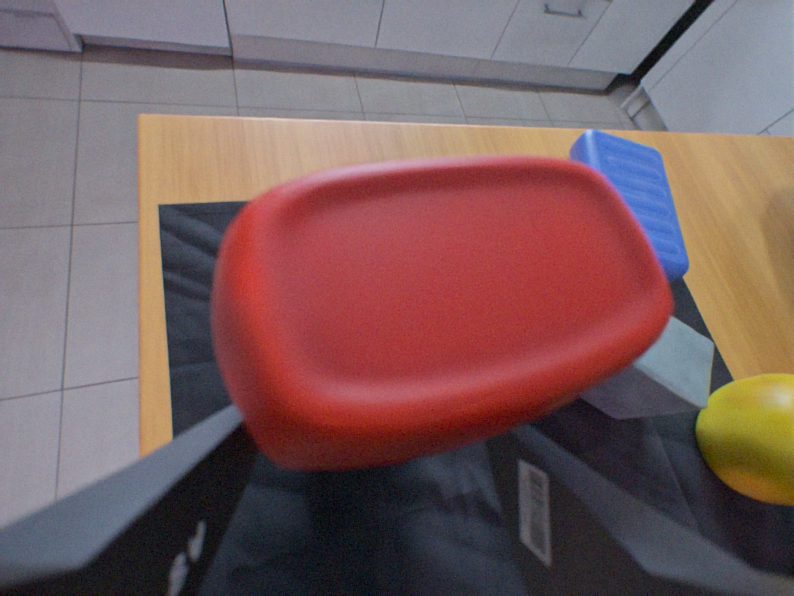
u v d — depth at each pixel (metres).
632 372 0.196
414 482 0.200
